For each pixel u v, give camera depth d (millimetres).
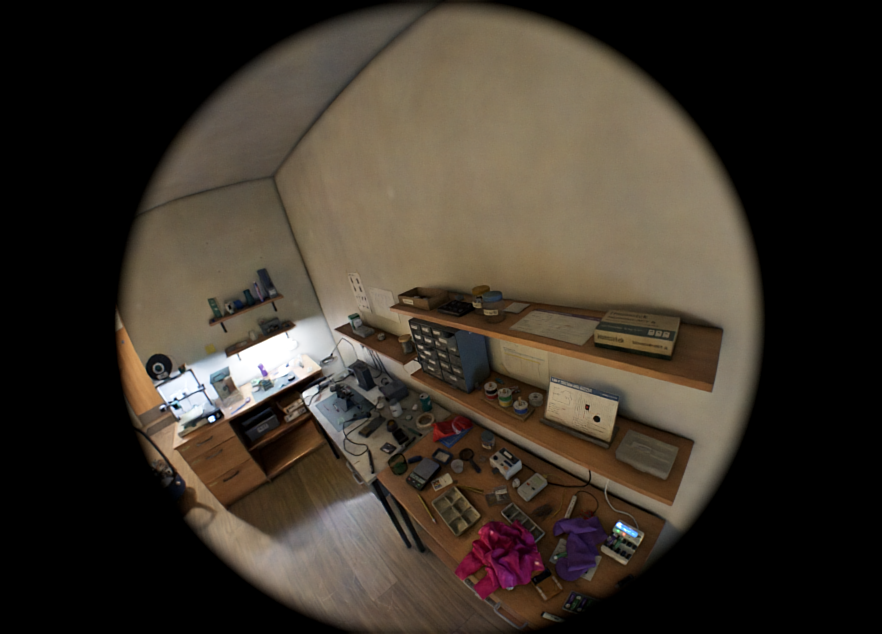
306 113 1321
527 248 866
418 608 1309
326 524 1894
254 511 2071
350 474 2296
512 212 851
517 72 649
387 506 1471
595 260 727
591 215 686
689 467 728
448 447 1405
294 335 2796
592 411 808
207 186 1983
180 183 1626
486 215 926
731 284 510
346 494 2115
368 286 1836
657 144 513
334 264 2133
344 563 1611
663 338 511
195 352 2235
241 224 2325
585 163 641
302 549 1730
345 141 1343
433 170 1011
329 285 2429
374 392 2038
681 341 558
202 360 2280
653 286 643
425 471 1274
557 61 570
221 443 2025
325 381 2340
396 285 1564
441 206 1059
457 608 1279
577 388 838
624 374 793
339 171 1507
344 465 2401
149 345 1979
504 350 1135
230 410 2133
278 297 2422
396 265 1475
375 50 911
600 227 682
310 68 908
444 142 919
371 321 2057
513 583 774
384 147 1151
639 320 592
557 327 736
